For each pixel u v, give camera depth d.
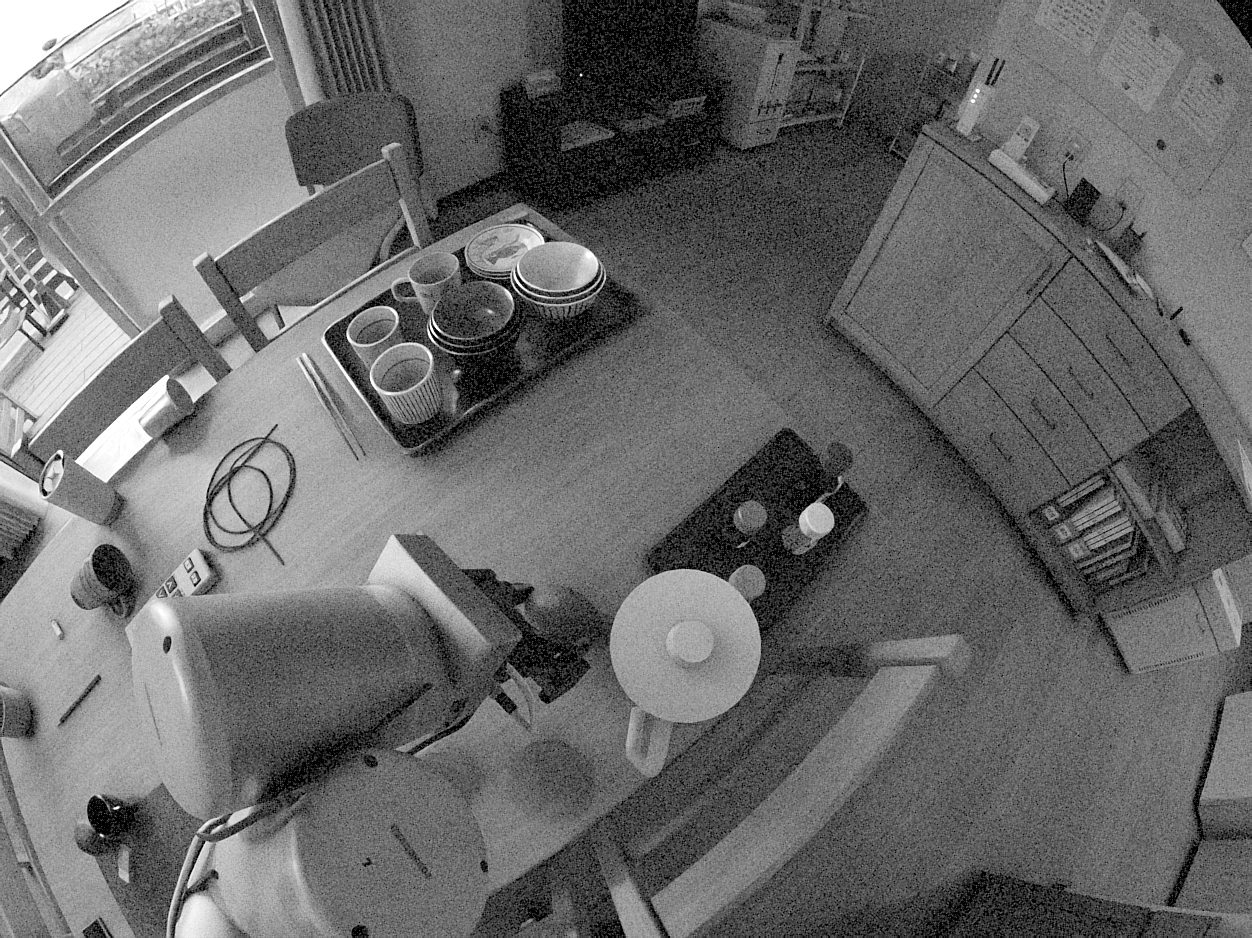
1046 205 0.699
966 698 1.124
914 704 0.373
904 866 0.956
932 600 1.246
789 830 0.353
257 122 1.125
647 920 0.351
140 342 0.593
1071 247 0.652
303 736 0.168
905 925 0.877
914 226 1.052
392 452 0.611
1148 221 0.523
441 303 0.584
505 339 0.579
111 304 1.212
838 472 0.481
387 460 0.607
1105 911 0.384
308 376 0.654
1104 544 1.037
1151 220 0.511
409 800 0.180
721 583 0.312
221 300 0.692
